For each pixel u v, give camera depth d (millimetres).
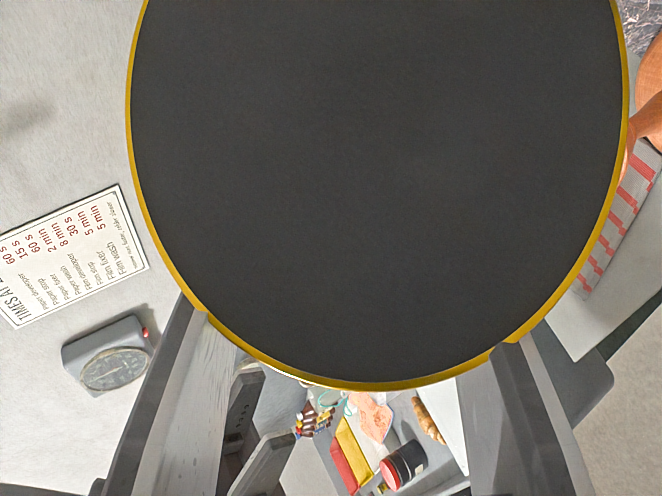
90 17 506
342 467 2370
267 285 80
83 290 839
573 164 70
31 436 1114
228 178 80
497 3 72
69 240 732
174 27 82
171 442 62
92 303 889
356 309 77
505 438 64
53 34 492
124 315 980
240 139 80
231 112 80
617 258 431
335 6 76
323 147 77
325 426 2415
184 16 81
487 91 72
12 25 456
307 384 1411
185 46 81
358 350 77
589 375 590
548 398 63
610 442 1526
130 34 554
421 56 74
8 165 573
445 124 74
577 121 70
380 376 77
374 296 77
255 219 80
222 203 81
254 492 250
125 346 968
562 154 71
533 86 71
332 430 2456
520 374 68
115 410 1276
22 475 1246
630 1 334
